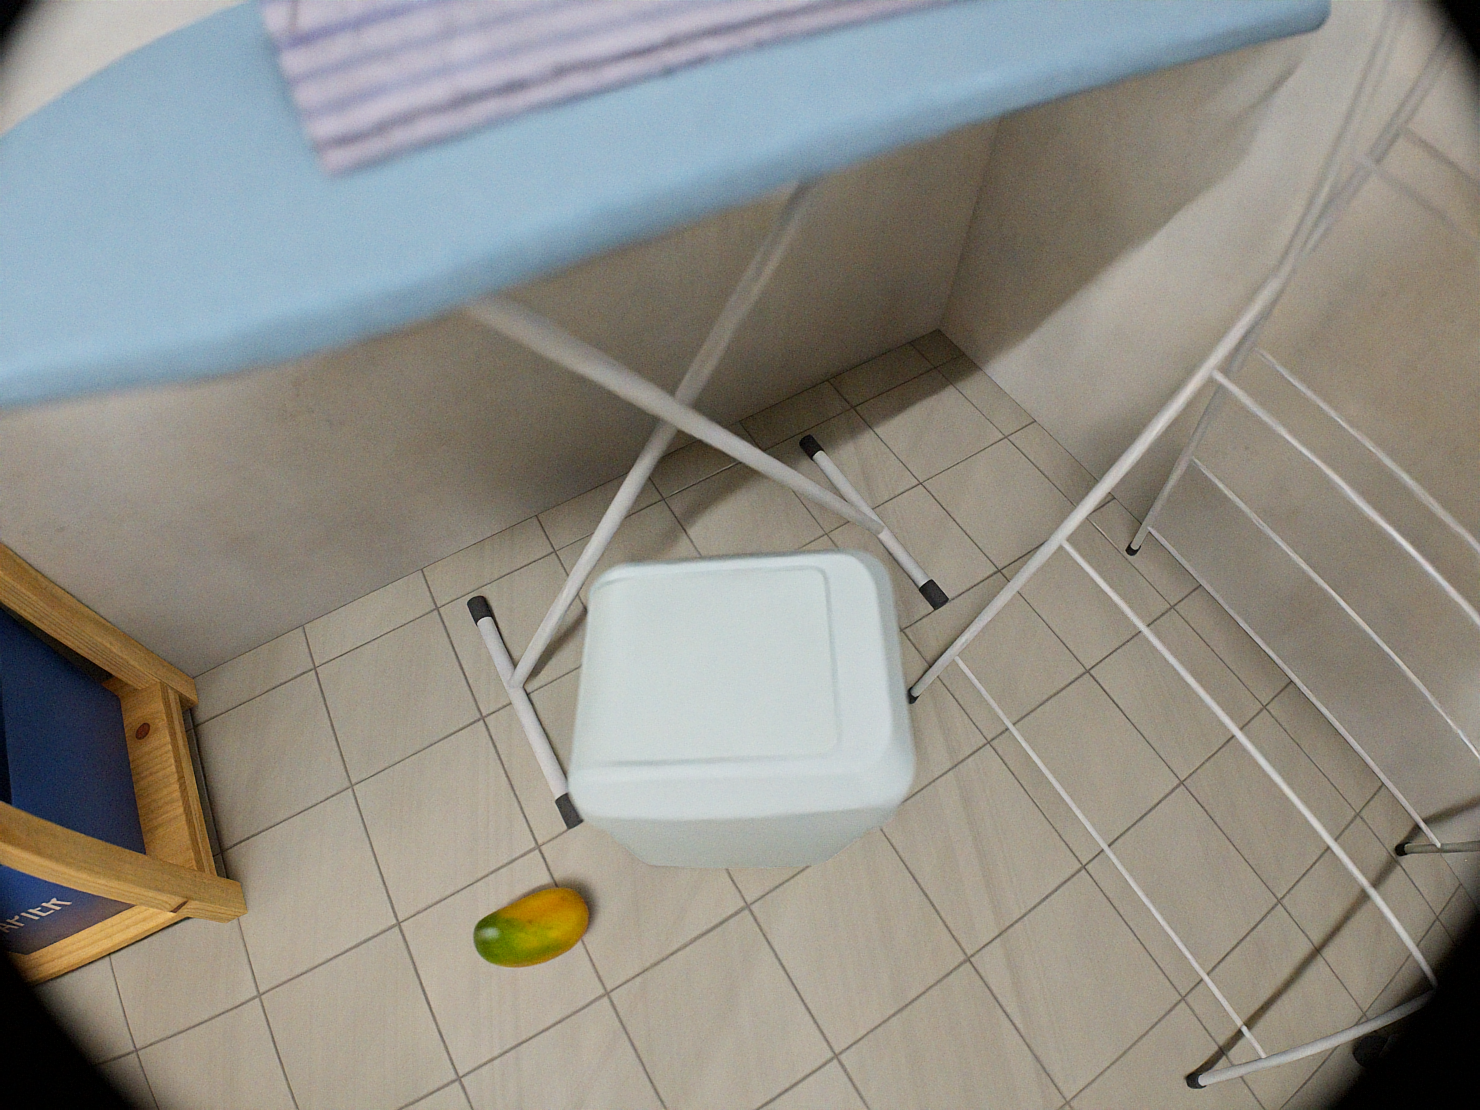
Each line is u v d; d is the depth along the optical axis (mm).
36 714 747
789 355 1316
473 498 1147
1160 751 1037
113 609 908
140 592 916
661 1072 821
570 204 310
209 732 1040
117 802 836
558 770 1004
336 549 1065
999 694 1089
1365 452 855
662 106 354
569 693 1087
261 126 352
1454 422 740
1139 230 1018
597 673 662
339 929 900
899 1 425
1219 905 916
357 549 1090
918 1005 863
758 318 1196
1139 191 990
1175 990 860
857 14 413
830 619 662
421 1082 805
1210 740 1044
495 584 1187
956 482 1305
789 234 686
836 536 1241
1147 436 715
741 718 615
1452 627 824
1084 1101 794
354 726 1054
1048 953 892
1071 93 418
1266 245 863
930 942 904
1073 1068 816
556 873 949
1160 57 432
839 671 626
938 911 925
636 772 601
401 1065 815
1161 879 938
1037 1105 795
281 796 993
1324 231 553
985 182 1236
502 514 1213
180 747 956
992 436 1364
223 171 330
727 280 1095
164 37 429
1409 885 909
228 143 344
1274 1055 699
